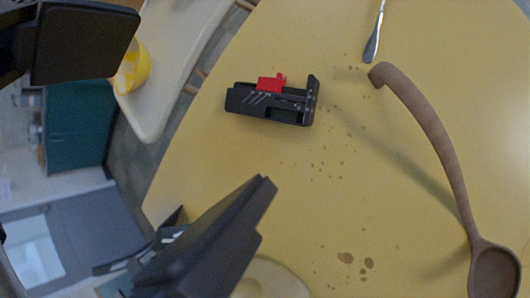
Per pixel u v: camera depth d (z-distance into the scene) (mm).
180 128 308
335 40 186
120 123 1871
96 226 1581
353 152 193
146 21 336
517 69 77
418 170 161
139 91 357
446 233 144
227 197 56
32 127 1214
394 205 176
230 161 267
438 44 132
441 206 149
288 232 238
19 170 1145
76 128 1453
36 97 1066
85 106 1401
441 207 148
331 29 185
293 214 232
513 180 94
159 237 270
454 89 131
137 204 1873
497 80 99
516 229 85
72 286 962
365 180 189
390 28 155
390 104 169
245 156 255
